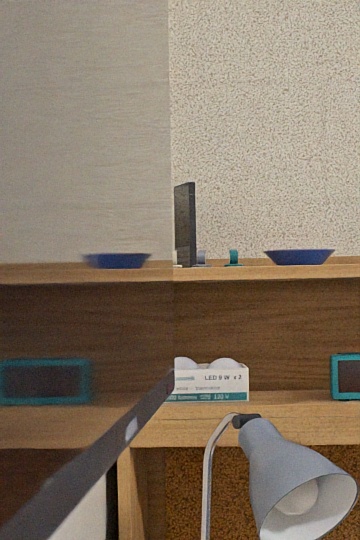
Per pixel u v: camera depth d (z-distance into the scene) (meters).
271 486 1.310
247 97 1.922
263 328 1.900
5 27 0.313
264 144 1.918
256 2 1.925
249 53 1.923
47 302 0.371
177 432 1.655
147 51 0.763
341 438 1.642
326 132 1.913
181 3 1.931
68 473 0.408
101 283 0.506
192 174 1.924
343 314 1.893
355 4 1.915
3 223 0.307
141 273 0.691
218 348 1.903
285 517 1.394
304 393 1.830
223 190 1.920
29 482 0.334
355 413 1.642
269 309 1.900
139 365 0.667
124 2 0.624
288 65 1.919
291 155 1.915
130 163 0.640
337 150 1.911
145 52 0.748
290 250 1.686
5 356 0.306
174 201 1.877
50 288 0.378
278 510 1.398
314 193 1.912
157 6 0.857
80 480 0.436
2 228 0.306
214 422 1.652
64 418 0.399
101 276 0.507
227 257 1.918
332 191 1.910
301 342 1.896
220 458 1.893
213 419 1.653
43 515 0.357
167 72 0.951
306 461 1.321
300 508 1.338
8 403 0.308
